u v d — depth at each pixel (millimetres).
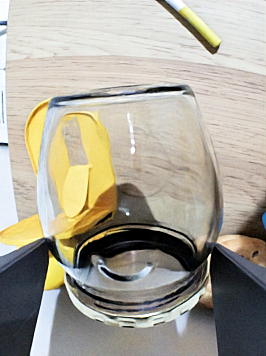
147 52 184
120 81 199
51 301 277
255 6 145
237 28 158
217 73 177
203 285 101
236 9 151
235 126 189
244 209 214
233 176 205
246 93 177
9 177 570
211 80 181
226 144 197
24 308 81
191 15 157
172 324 255
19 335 74
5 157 685
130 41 184
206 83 183
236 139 193
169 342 233
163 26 173
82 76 205
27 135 234
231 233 226
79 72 204
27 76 216
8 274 72
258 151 191
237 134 191
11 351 67
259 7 144
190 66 181
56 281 235
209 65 176
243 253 201
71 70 205
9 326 69
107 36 186
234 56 168
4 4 559
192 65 180
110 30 183
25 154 249
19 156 252
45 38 197
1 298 67
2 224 407
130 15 175
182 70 183
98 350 223
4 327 66
